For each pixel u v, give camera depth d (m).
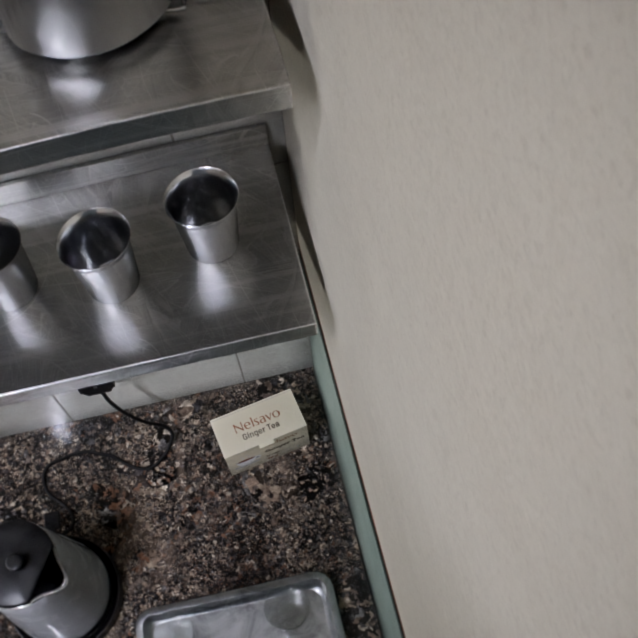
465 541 0.369
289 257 0.787
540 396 0.217
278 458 1.274
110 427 1.316
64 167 0.827
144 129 0.492
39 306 0.775
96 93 0.495
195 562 1.196
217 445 1.291
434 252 0.304
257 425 1.221
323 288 0.826
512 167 0.198
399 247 0.371
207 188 0.772
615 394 0.166
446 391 0.339
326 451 1.276
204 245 0.754
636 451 0.161
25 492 1.265
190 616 1.154
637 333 0.150
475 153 0.226
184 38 0.517
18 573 0.976
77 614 1.064
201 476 1.266
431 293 0.326
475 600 0.374
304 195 0.801
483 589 0.350
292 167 0.869
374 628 1.133
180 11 0.531
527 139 0.184
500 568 0.308
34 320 0.767
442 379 0.342
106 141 0.492
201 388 1.327
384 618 1.021
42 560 0.988
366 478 0.827
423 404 0.401
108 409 1.315
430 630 0.573
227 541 1.210
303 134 0.678
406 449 0.495
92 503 1.251
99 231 0.758
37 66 0.513
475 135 0.222
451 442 0.352
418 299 0.355
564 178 0.168
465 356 0.293
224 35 0.515
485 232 0.234
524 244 0.203
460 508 0.364
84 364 0.739
